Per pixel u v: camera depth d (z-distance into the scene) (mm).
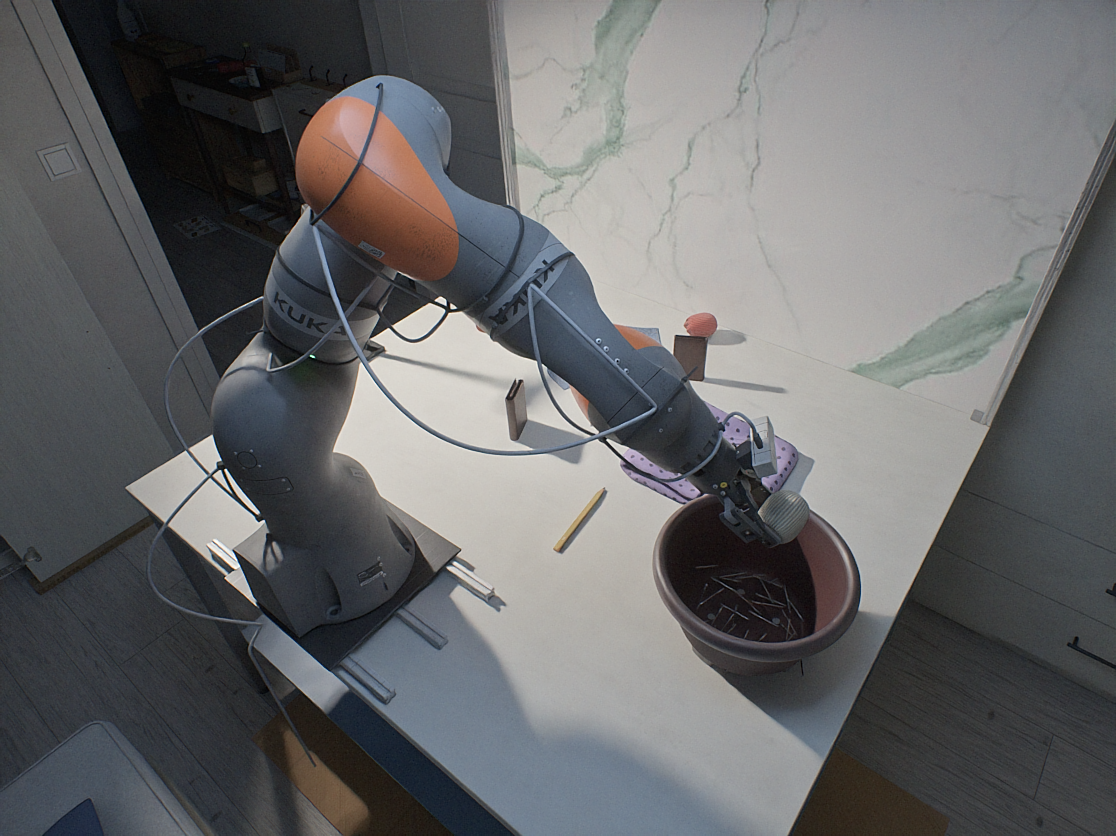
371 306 849
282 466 948
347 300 827
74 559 2284
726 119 1517
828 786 1711
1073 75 1128
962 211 1328
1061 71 1134
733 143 1536
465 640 1158
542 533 1321
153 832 1180
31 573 2284
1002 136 1228
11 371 1995
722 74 1471
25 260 1941
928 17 1204
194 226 4151
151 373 2402
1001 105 1205
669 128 1612
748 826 938
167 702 1936
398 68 2597
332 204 678
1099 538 1599
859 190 1423
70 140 1979
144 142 5235
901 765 1747
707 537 1195
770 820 942
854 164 1403
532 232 780
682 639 1146
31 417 2067
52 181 1982
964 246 1358
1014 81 1177
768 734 1027
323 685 1711
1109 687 1783
